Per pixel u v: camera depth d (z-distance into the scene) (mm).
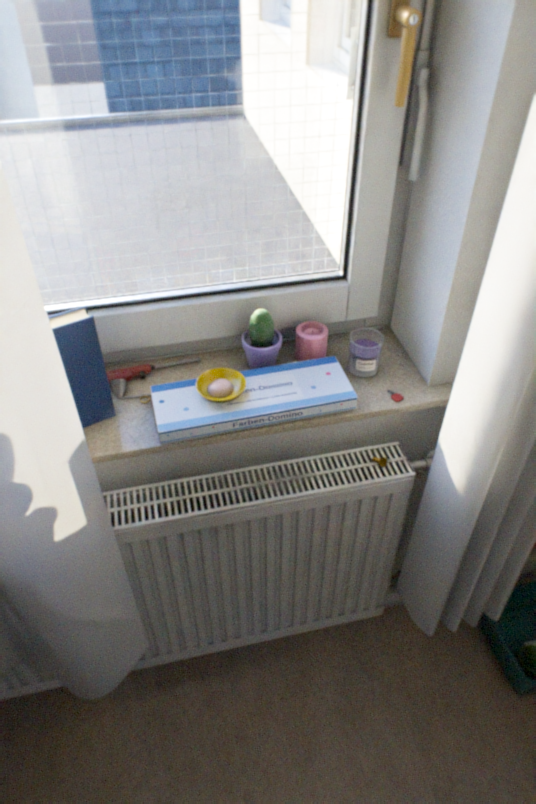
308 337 1284
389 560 1450
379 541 1386
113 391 1245
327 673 1656
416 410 1256
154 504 1188
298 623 1537
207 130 4203
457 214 1069
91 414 1176
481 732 1547
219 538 1233
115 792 1445
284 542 1295
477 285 1143
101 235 3056
